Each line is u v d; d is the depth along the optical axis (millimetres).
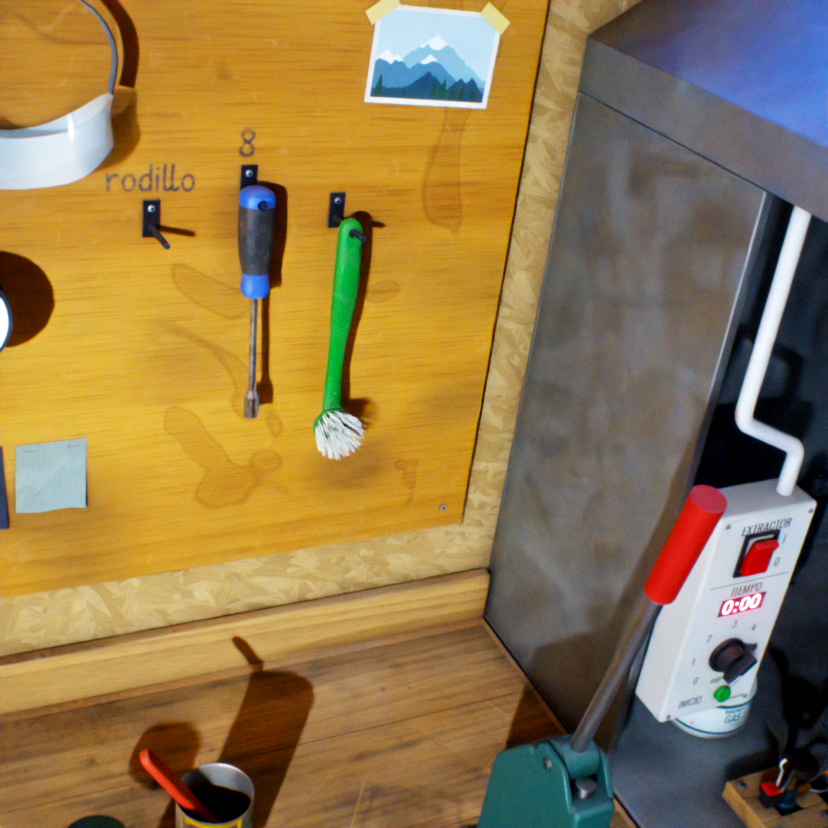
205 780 1119
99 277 1058
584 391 1238
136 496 1194
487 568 1492
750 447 1576
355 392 1241
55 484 1145
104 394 1120
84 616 1269
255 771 1238
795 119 926
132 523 1208
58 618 1256
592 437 1233
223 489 1234
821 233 1427
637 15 1145
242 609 1357
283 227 1108
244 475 1236
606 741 1274
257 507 1265
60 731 1256
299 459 1255
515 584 1426
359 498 1317
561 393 1280
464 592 1467
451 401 1301
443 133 1127
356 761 1267
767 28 1035
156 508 1211
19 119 959
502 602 1463
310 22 1018
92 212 1024
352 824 1191
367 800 1221
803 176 913
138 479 1184
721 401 1505
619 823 1231
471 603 1483
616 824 1229
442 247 1193
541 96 1174
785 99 950
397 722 1325
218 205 1070
